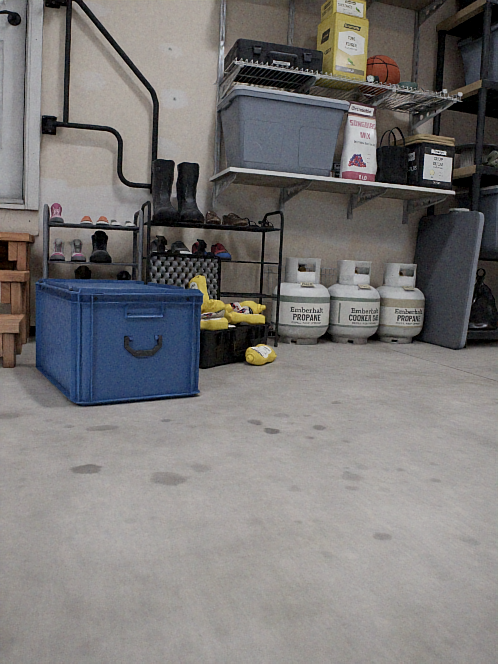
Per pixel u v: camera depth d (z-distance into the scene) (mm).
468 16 3068
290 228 3189
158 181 2698
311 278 2930
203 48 2910
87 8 2656
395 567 777
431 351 2931
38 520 866
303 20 3050
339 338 3096
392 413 1627
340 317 3021
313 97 2676
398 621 654
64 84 2680
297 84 2880
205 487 1033
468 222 2999
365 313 3004
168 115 2904
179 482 1050
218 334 2196
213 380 1972
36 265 2808
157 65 2852
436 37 3363
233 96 2609
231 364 2297
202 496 992
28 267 2711
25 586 688
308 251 3241
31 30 2622
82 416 1451
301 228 3209
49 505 922
